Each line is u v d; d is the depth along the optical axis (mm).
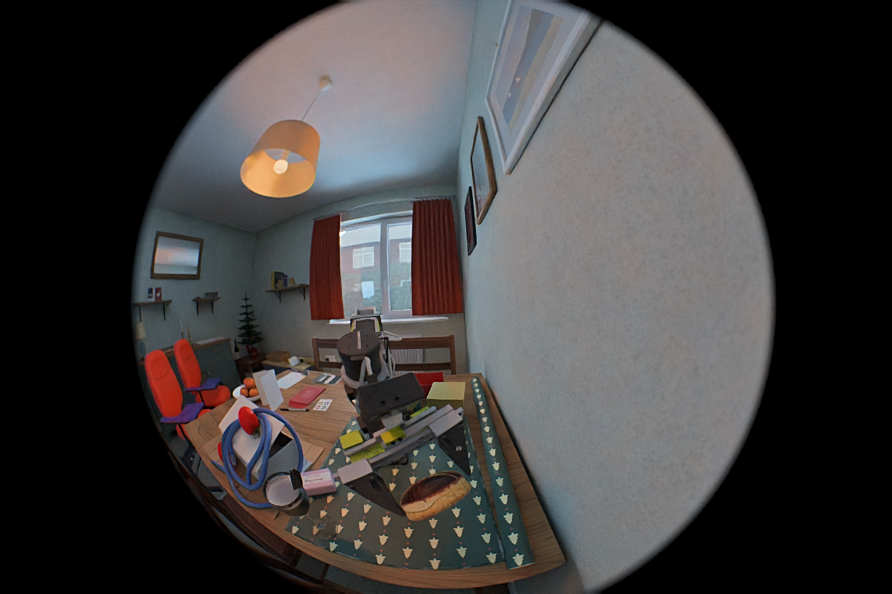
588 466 132
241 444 125
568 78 75
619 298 134
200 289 726
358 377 213
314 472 209
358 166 1259
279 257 1773
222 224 959
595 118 86
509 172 354
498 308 606
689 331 53
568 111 116
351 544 81
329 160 1044
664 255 75
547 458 237
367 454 159
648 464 53
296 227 1762
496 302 627
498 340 622
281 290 1738
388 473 288
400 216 1941
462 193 1333
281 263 1781
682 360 57
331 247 1706
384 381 169
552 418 251
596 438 138
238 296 1466
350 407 552
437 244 1770
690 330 52
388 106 671
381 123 817
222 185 485
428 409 223
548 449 242
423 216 1728
